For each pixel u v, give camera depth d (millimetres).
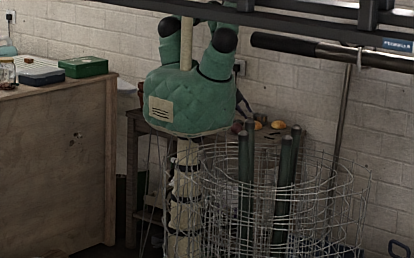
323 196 4848
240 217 3056
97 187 5165
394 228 4622
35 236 4865
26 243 4825
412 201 4531
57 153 4870
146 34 5394
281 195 3111
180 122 4146
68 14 5761
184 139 4331
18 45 6106
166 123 4215
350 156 4700
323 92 4726
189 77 4154
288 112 4883
